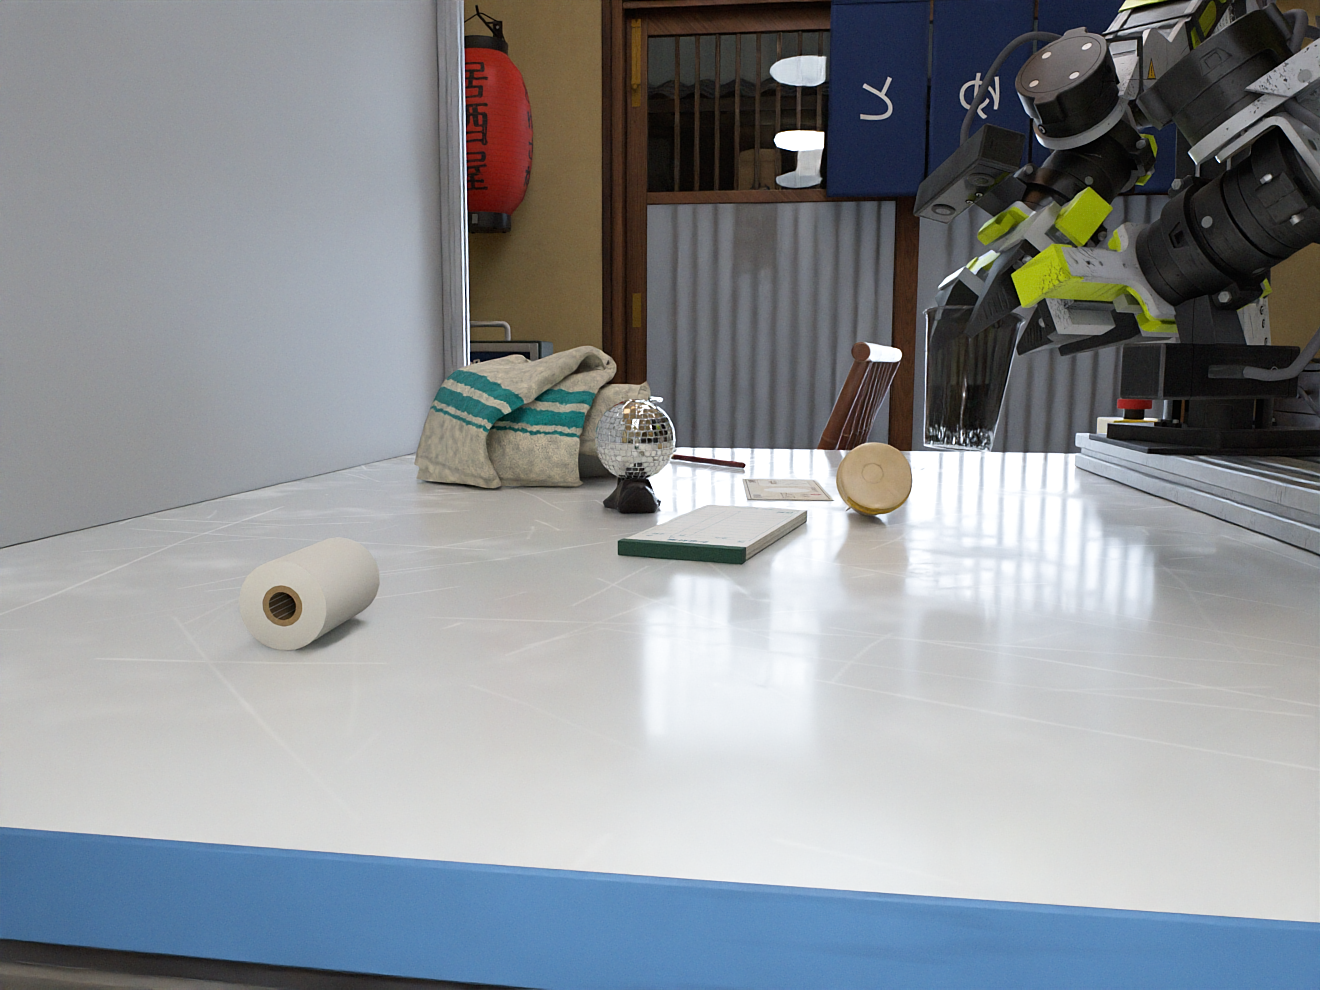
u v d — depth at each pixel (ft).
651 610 1.603
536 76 9.511
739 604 1.646
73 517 2.325
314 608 1.354
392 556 2.044
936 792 0.922
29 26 2.155
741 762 0.990
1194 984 0.723
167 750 1.014
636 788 0.929
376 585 1.527
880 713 1.132
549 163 9.598
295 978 0.861
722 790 0.925
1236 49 1.619
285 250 3.266
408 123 4.270
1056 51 2.287
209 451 2.865
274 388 3.217
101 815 0.866
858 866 0.785
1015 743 1.042
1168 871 0.777
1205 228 1.752
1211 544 2.219
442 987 0.843
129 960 0.882
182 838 0.826
